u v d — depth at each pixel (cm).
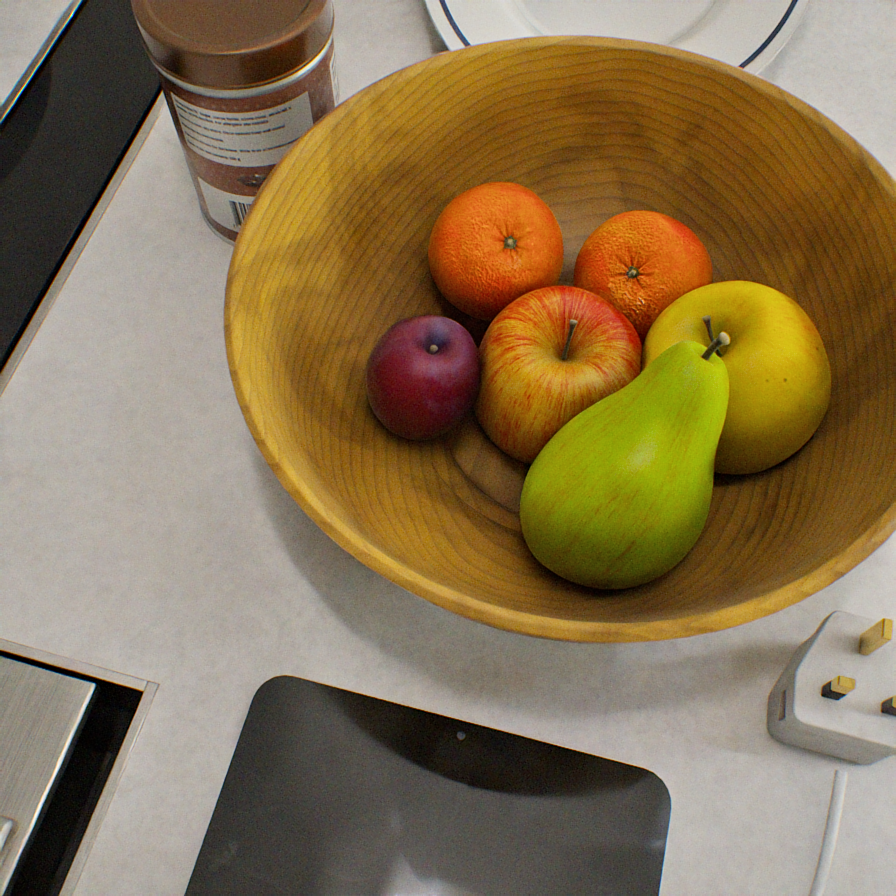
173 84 41.7
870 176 39.5
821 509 37.7
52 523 43.5
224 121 42.4
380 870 36.3
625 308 42.6
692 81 42.8
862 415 39.2
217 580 42.3
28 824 37.6
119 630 41.3
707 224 45.8
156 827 37.7
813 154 41.3
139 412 46.1
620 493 34.1
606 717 39.8
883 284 39.6
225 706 39.9
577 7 58.3
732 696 40.2
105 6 58.9
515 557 40.0
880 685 36.2
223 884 36.1
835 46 57.8
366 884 36.1
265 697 39.3
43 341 47.9
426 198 45.7
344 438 41.0
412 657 40.8
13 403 46.3
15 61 56.8
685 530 35.0
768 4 56.1
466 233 41.9
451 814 37.3
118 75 56.3
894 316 38.9
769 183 43.5
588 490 34.5
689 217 46.1
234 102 41.4
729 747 39.2
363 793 37.6
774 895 36.8
